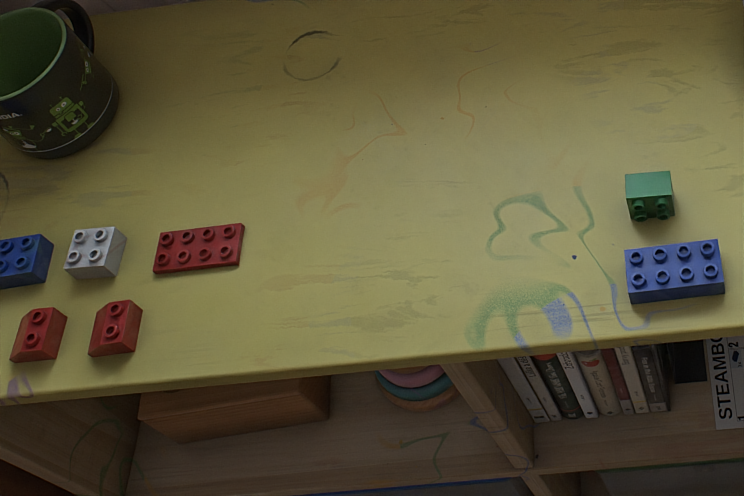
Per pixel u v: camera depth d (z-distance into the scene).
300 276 0.752
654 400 0.927
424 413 0.986
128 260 0.781
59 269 0.785
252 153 0.824
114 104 0.858
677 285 0.686
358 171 0.799
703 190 0.747
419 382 0.954
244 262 0.766
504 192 0.769
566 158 0.779
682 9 0.848
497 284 0.726
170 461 0.994
